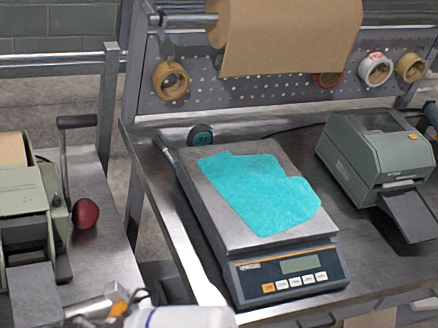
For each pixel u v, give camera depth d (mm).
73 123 1291
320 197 1554
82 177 1593
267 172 1445
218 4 1315
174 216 1406
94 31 3310
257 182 1390
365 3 3877
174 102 3330
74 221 1416
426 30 1788
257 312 1239
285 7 1314
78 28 3260
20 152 1337
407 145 1492
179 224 1389
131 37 1454
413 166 1482
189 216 1415
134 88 1549
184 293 2059
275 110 1828
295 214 1348
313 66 1454
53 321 1138
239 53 1338
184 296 2073
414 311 2229
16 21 3098
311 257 1307
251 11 1282
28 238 1236
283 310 1255
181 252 1325
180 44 1501
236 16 1270
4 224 1192
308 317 1384
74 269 1360
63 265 1333
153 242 2518
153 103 1616
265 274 1256
